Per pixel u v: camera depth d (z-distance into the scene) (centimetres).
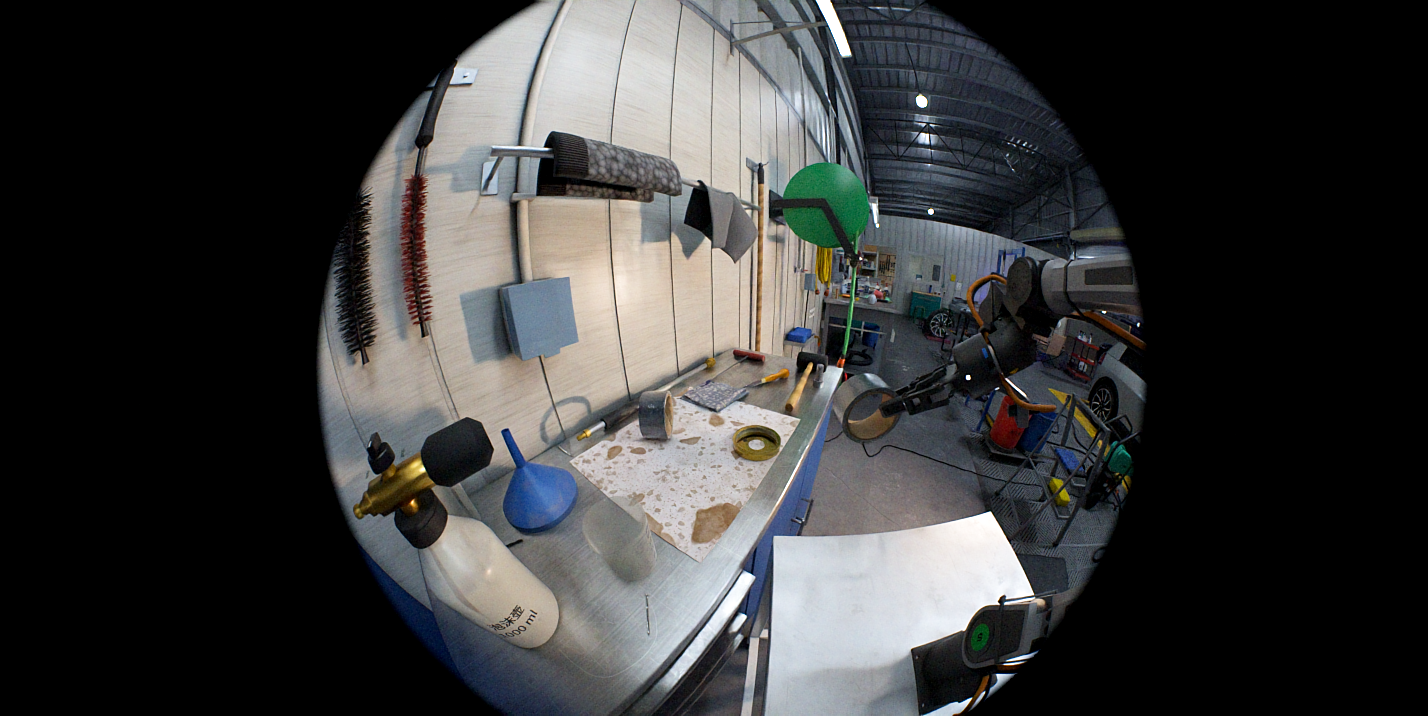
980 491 113.1
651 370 68.0
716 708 38.4
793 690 12.9
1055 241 365.5
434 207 17.1
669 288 67.2
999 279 21.7
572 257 42.1
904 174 860.4
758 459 44.2
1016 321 18.0
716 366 85.3
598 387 54.2
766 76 76.5
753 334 118.5
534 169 29.2
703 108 56.3
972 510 102.5
